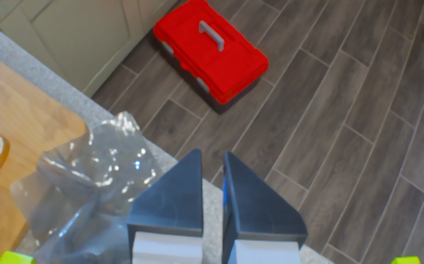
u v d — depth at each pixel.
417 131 1.386
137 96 1.372
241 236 0.108
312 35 1.527
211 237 0.342
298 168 1.301
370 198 1.270
